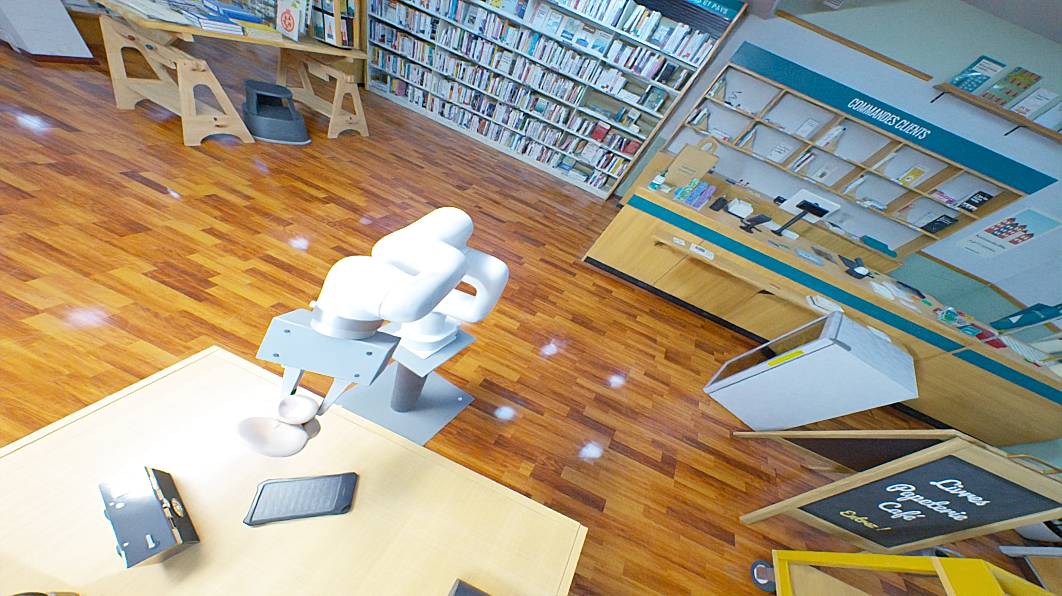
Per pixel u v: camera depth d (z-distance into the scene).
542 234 3.020
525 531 0.624
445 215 0.522
